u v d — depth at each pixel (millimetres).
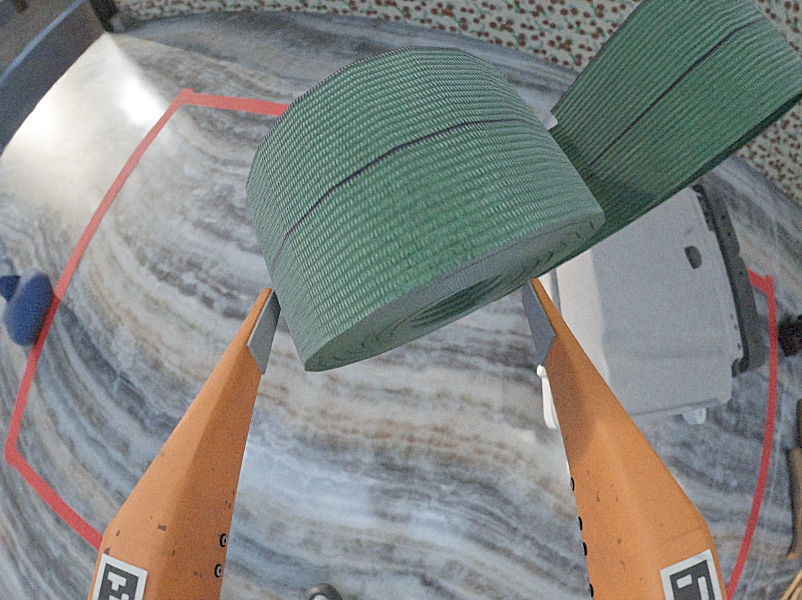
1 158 403
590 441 66
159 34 493
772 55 54
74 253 330
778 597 179
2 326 294
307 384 293
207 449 67
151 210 349
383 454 275
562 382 83
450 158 70
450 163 70
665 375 205
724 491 250
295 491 262
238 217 345
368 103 74
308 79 419
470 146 70
